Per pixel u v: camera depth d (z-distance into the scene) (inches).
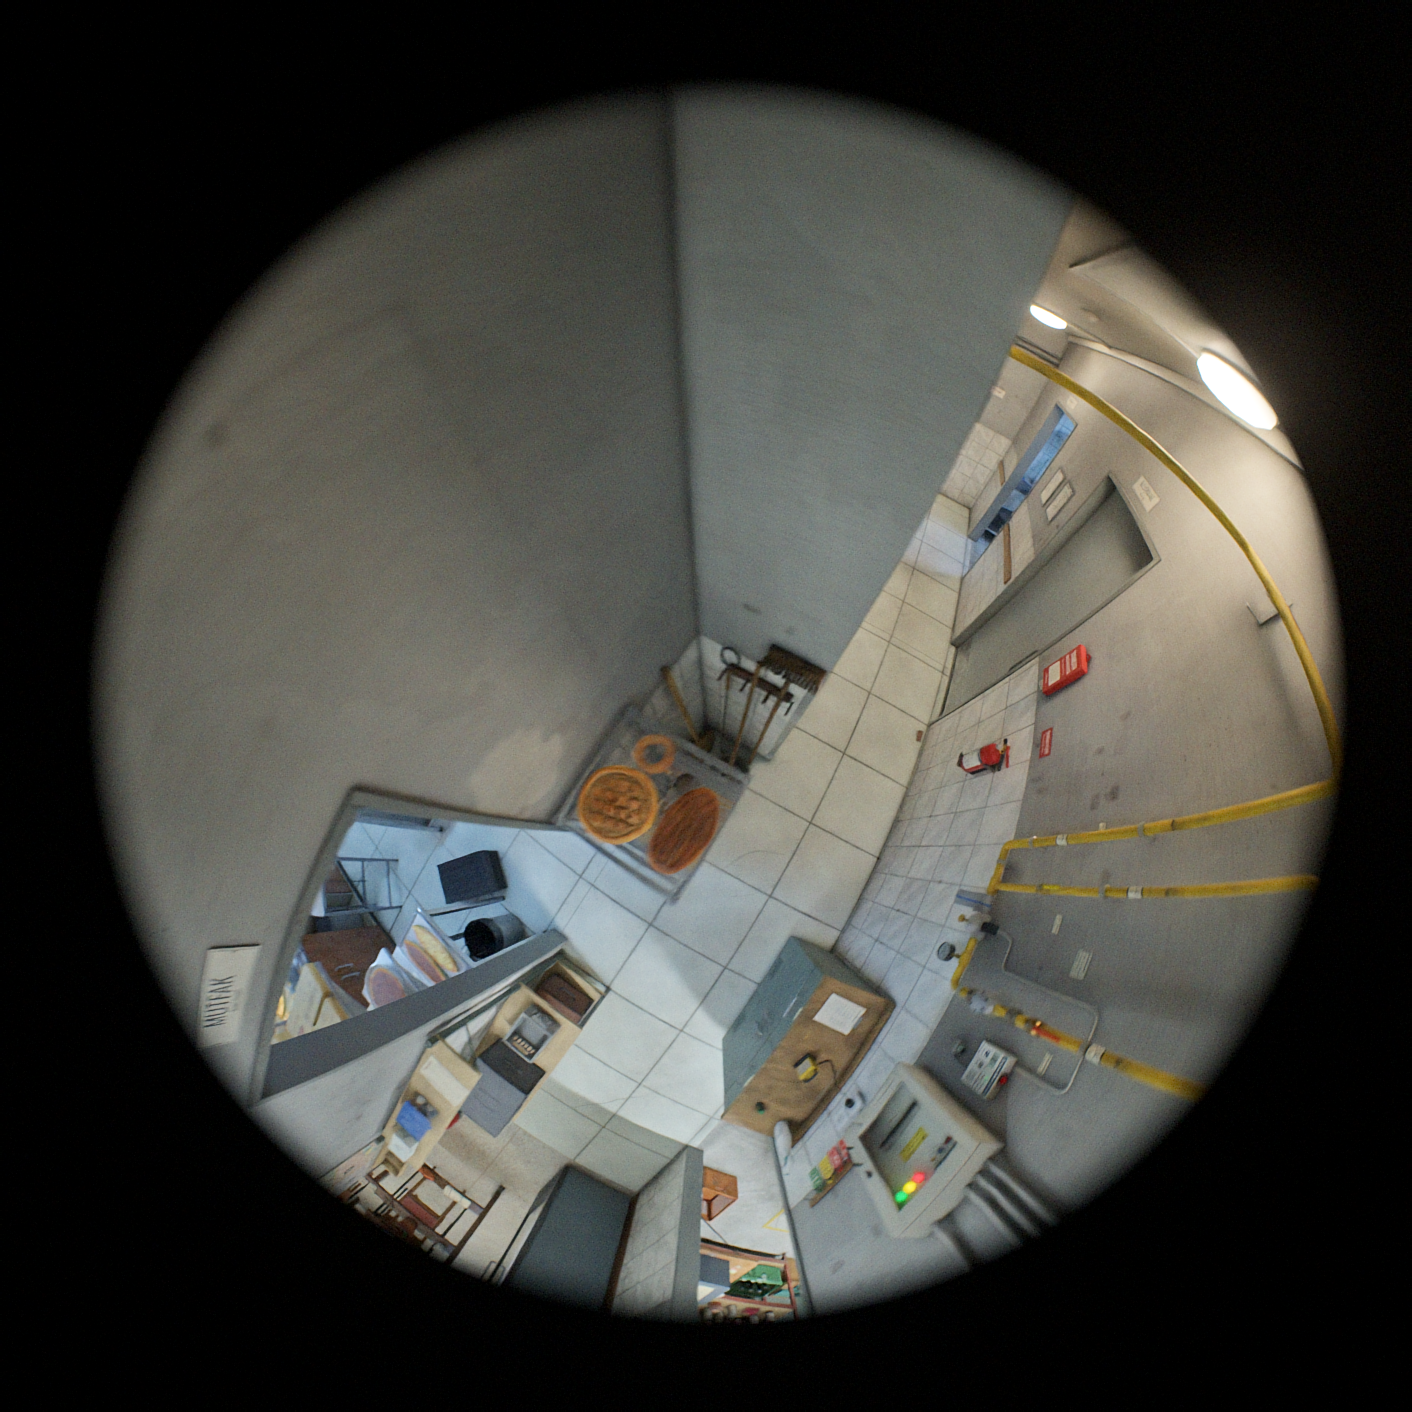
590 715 37.86
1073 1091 9.88
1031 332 61.69
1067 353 56.84
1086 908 23.23
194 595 3.62
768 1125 34.57
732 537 34.49
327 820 12.11
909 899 61.98
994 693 70.81
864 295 10.49
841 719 103.49
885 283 9.34
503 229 4.84
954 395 13.02
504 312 8.20
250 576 5.59
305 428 4.97
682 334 17.06
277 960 8.15
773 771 97.25
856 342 13.29
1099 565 45.07
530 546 19.11
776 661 46.37
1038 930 28.22
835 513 25.61
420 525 11.91
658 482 26.70
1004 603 87.20
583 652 30.80
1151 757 22.91
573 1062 61.84
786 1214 17.52
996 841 46.76
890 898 69.33
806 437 20.98
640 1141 50.88
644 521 28.34
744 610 44.81
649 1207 32.80
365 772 14.19
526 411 13.07
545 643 25.37
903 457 18.42
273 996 7.01
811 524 27.93
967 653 103.83
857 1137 22.14
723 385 19.94
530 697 26.75
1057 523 61.05
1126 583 33.63
